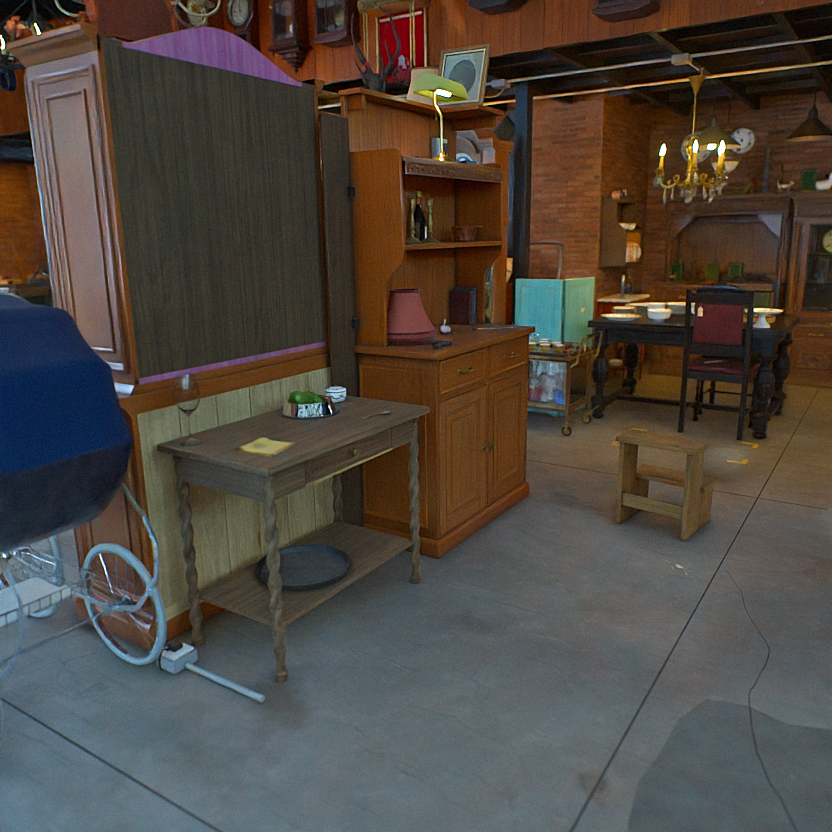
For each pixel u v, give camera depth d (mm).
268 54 5336
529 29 4264
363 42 4885
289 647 2567
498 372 3532
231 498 2780
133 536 2509
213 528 2722
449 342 3188
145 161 2309
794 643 2537
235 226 2649
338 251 3065
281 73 2747
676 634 2606
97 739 2114
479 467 3489
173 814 1835
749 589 2920
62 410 1930
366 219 3077
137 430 2393
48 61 2263
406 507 3290
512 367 3656
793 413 5639
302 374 3032
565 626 2672
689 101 6801
